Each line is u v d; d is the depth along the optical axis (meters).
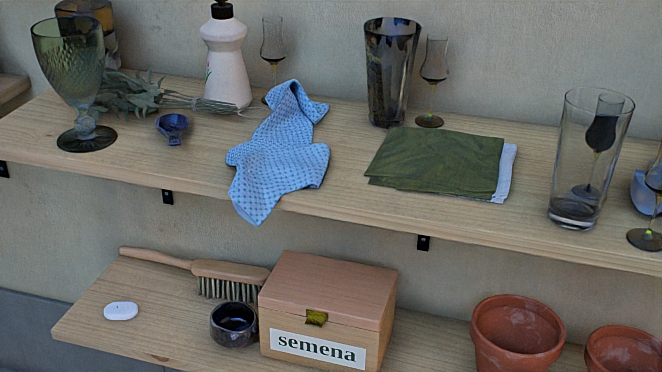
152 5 1.100
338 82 1.076
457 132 0.952
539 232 0.783
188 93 1.090
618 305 1.137
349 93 1.080
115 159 0.909
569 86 0.977
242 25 0.985
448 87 1.029
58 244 1.448
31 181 1.376
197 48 1.116
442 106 1.047
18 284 1.553
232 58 0.992
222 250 1.325
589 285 1.133
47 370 1.669
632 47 0.927
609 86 0.962
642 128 0.978
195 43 1.113
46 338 1.605
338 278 1.133
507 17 0.953
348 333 1.078
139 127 0.988
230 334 1.138
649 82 0.944
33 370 1.686
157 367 1.543
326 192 0.848
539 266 1.142
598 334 1.066
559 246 0.767
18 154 0.930
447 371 1.138
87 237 1.412
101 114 1.022
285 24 1.052
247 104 1.031
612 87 0.961
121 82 0.997
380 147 0.943
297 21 1.044
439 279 1.213
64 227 1.417
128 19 1.126
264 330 1.127
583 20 0.927
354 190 0.853
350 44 1.039
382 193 0.848
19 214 1.435
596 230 0.788
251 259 1.315
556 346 1.015
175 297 1.283
